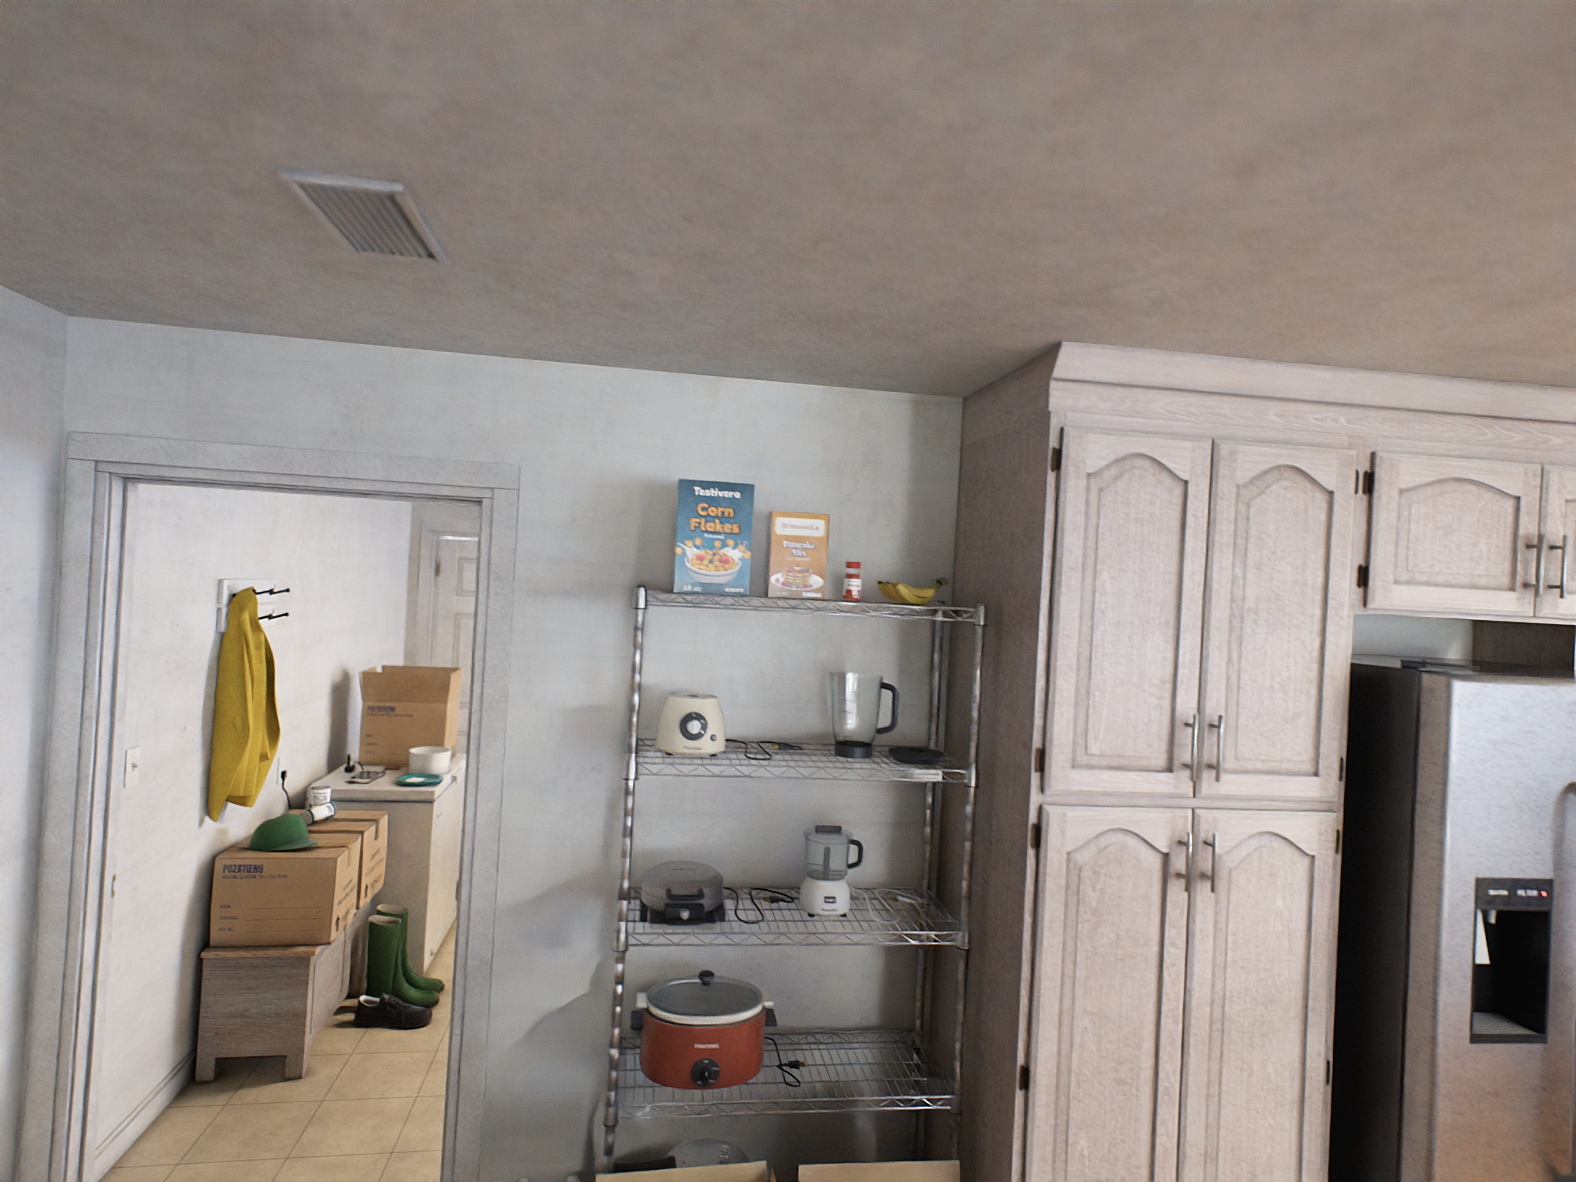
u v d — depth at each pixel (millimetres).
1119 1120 2110
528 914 2522
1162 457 2113
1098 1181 2104
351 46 1045
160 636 2858
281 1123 2995
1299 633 2170
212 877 3310
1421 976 2049
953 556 2697
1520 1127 2040
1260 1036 2162
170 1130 2938
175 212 1585
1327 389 2179
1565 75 986
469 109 1168
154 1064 2991
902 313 1912
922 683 2686
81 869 2346
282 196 1485
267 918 3253
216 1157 2817
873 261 1620
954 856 2561
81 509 2333
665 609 2571
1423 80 1003
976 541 2520
